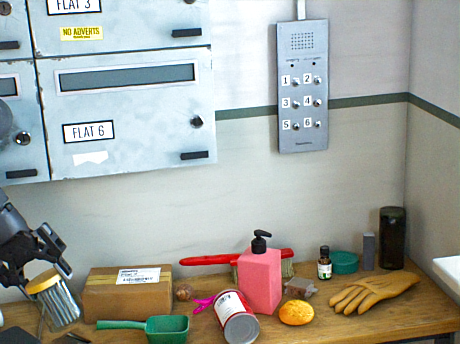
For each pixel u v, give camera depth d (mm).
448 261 1509
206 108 1425
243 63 1672
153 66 1380
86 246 1734
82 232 1721
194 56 1388
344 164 1808
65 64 1343
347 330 1558
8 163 1379
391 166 1837
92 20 1328
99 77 1365
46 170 1398
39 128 1370
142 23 1348
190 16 1362
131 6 1334
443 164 1642
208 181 1747
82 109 1375
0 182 1387
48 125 1372
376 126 1793
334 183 1819
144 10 1341
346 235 1873
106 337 1573
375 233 1890
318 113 1726
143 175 1708
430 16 1630
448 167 1621
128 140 1413
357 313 1621
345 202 1842
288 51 1663
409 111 1784
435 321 1579
